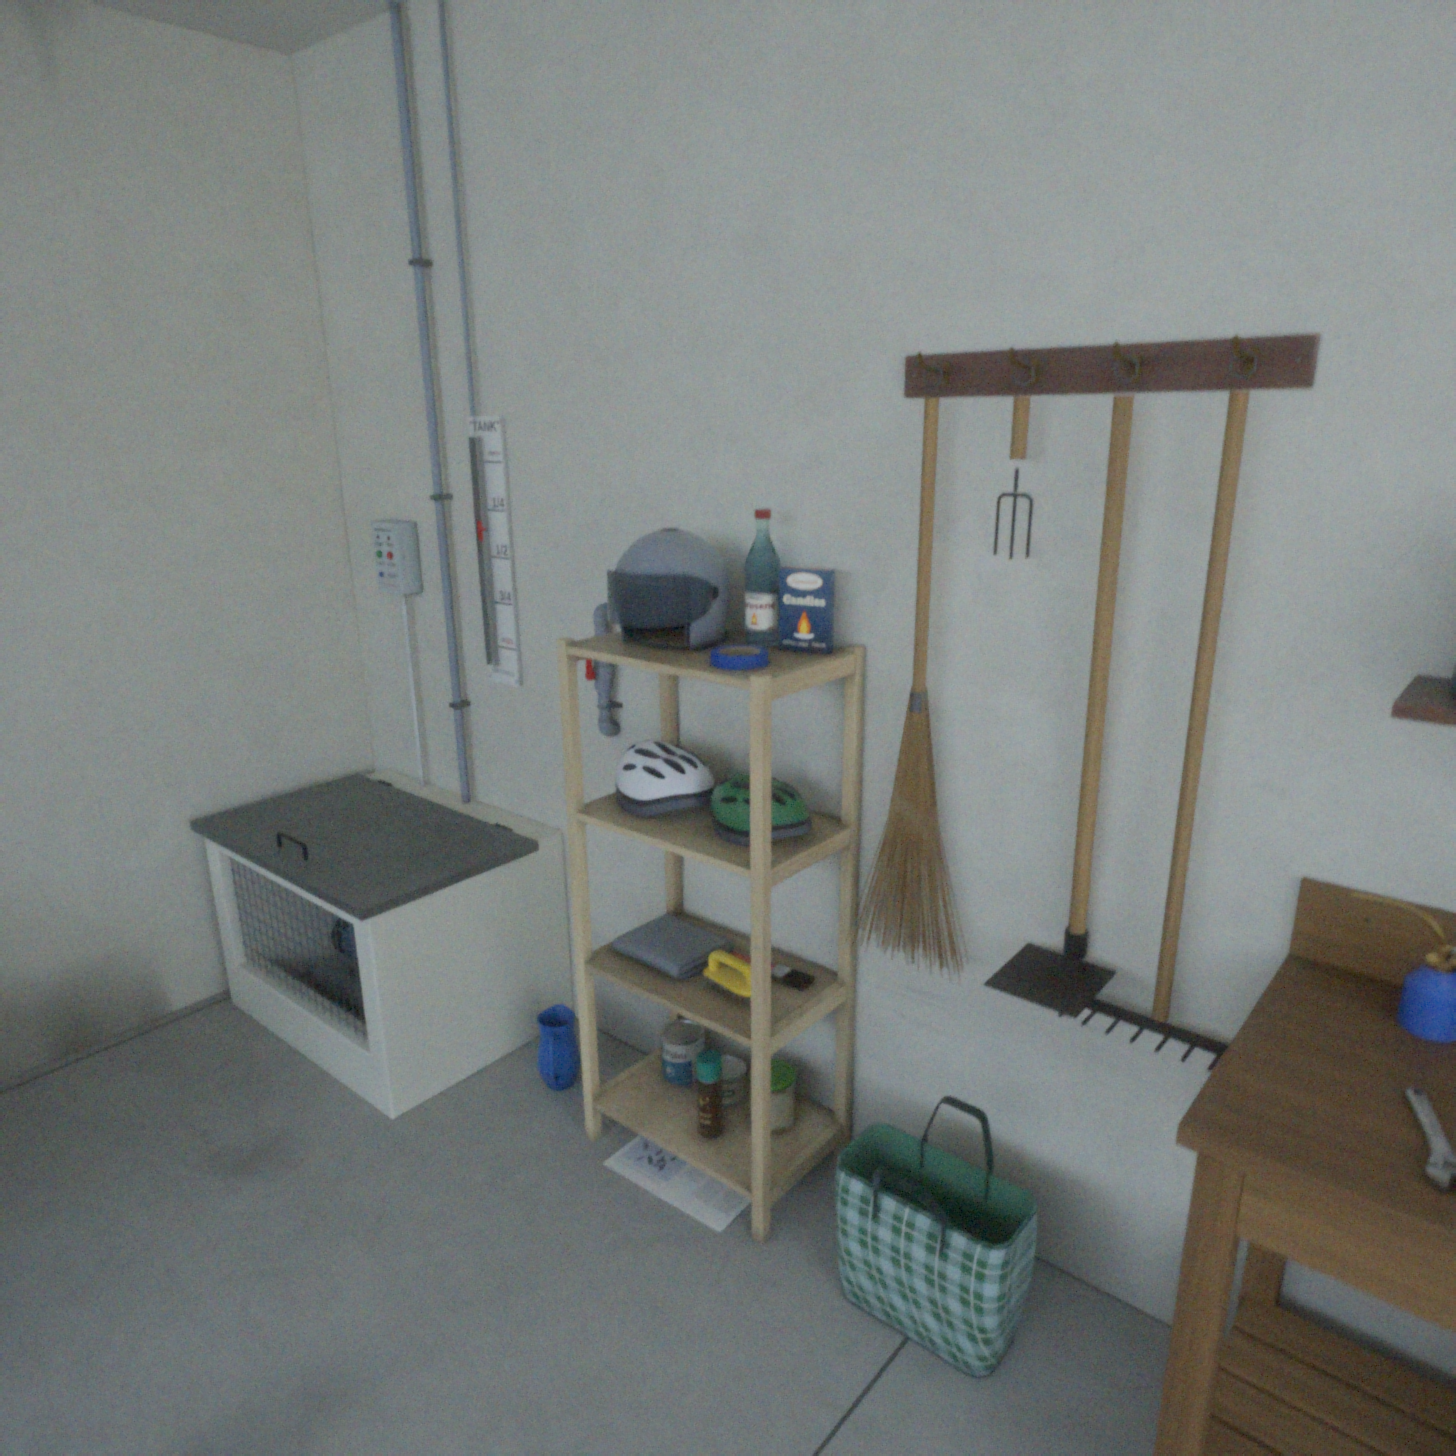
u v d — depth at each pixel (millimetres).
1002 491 1851
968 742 2013
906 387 1907
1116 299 1654
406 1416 1853
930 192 1810
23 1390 1911
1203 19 1491
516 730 2952
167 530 2881
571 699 2228
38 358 2578
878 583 2062
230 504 2999
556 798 2904
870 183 1878
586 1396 1888
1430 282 1393
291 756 3284
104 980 2970
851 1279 2047
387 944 2530
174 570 2914
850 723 2136
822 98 1901
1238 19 1464
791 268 2025
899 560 2019
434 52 2532
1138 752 1800
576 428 2513
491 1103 2702
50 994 2866
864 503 2040
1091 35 1590
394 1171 2461
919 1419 1837
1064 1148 2085
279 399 3052
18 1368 1956
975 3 1689
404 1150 2531
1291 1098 1332
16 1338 2021
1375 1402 1620
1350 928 1625
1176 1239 1970
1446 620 1469
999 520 1867
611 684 2607
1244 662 1655
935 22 1737
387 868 2666
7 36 2418
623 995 2914
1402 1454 1538
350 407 3118
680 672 1988
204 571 2977
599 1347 1987
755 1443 1798
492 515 2773
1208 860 1765
